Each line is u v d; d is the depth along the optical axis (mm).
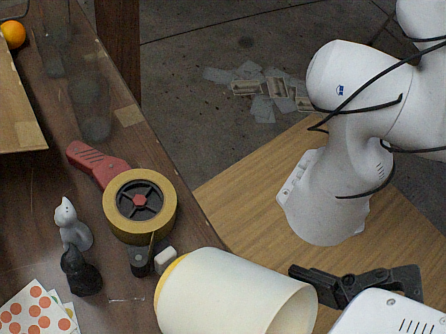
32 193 660
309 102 1888
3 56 622
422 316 201
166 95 1803
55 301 564
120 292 591
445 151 495
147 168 716
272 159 870
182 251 640
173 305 268
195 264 281
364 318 216
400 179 1710
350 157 576
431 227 824
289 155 881
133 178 639
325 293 269
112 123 761
